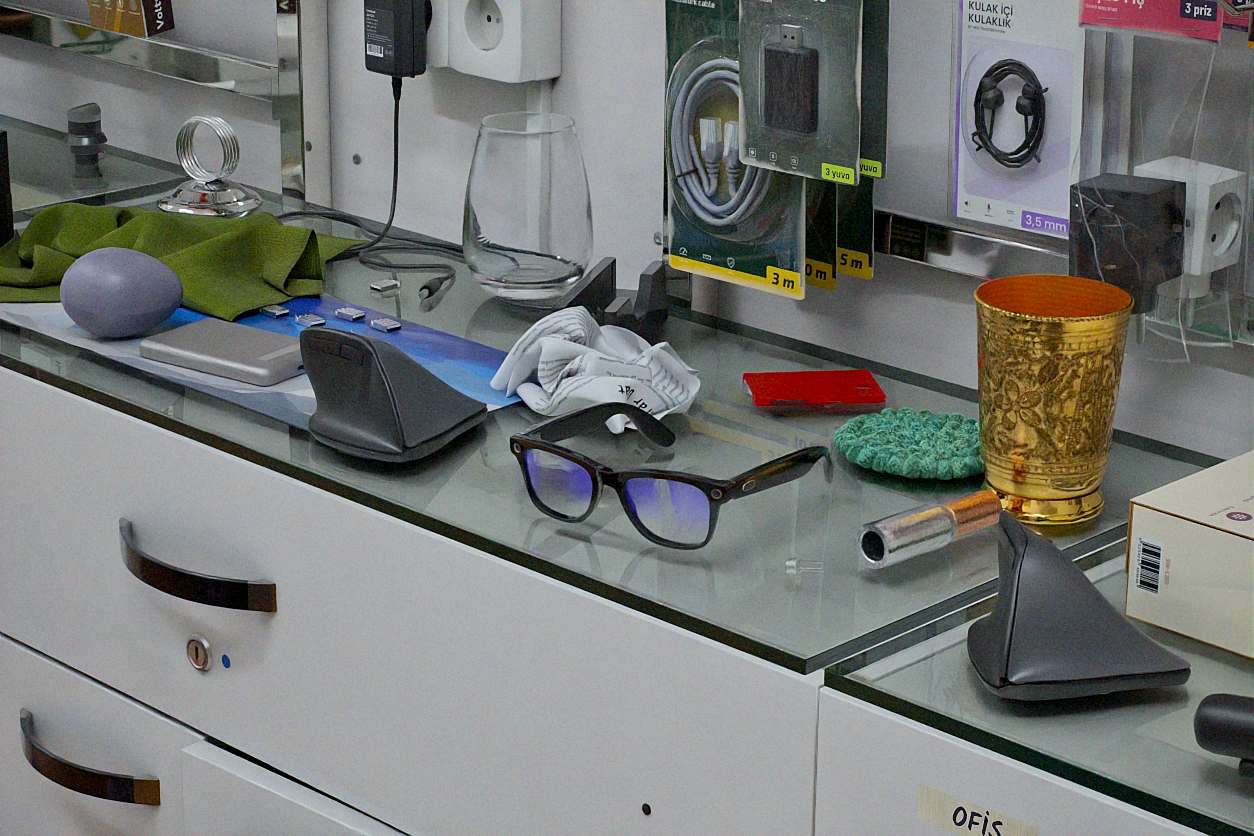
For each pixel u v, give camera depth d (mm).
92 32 2384
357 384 1634
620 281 2026
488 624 1531
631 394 1674
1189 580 1381
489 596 1525
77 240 1986
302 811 1669
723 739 1418
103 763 1846
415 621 1576
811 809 1384
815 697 1365
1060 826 1269
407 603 1578
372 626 1605
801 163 1663
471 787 1573
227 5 2280
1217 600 1372
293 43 2183
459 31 2026
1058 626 1318
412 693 1593
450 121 2118
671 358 1696
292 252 1946
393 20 2025
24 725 1876
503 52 1998
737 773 1416
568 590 1478
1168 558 1387
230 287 1921
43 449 1812
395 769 1620
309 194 2220
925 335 1833
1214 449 1693
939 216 1803
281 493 1639
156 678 1778
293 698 1677
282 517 1644
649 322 1853
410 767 1610
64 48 2418
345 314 1888
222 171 2167
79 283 1814
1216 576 1369
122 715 1816
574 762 1505
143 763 1811
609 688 1471
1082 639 1320
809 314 1902
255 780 1698
